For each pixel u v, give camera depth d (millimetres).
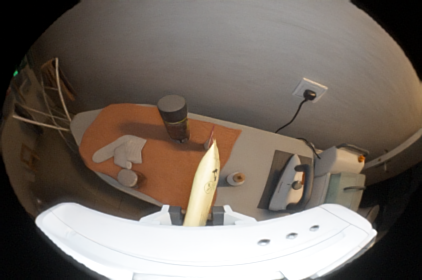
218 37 301
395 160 300
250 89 470
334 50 212
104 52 387
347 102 355
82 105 1051
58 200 826
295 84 387
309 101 431
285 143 533
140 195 402
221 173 465
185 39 324
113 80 581
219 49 343
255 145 522
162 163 467
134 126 527
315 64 289
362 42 118
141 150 482
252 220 85
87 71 524
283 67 344
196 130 536
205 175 111
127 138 495
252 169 477
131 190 407
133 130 518
